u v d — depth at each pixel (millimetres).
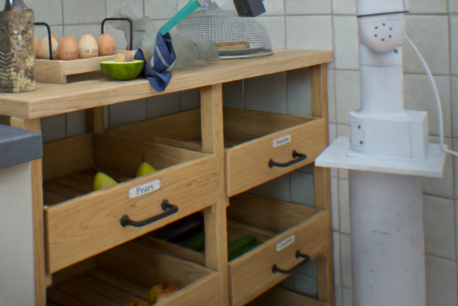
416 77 1544
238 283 1356
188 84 1232
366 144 1152
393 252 1125
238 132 1854
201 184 1271
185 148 1427
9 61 1044
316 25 1733
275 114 1764
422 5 1530
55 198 1330
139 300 1256
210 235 1330
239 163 1372
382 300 1132
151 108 1813
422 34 1532
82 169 1549
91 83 1141
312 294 1756
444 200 1503
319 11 1726
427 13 1523
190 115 1866
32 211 972
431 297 1528
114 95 1082
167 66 1170
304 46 1760
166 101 1861
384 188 1129
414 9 1544
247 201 1836
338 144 1263
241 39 1912
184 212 1229
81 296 1408
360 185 1159
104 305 1362
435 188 1516
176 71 1298
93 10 1656
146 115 1798
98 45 1255
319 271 1692
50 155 1477
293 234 1532
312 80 1697
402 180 1125
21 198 910
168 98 1868
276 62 1476
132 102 1755
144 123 1718
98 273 1526
